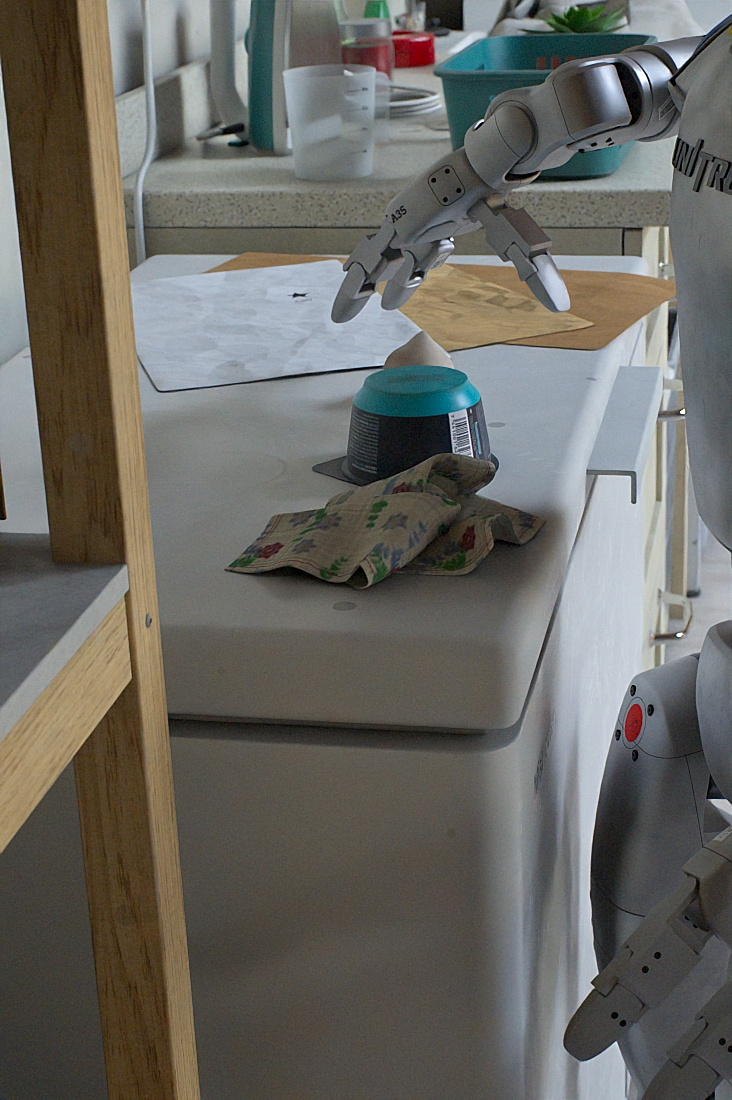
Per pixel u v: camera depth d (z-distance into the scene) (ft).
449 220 4.635
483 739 3.544
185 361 5.234
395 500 3.800
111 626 2.989
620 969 3.212
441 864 3.587
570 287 5.824
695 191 3.681
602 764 5.250
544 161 4.446
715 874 3.208
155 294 5.934
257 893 3.687
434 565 3.771
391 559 3.679
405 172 6.803
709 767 4.151
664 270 7.268
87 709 2.897
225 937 3.735
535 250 4.556
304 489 4.236
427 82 8.895
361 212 6.555
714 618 10.618
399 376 4.300
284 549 3.809
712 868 3.218
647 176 6.545
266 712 3.556
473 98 6.470
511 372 5.017
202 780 3.626
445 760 3.511
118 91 7.161
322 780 3.575
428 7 13.045
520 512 3.959
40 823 3.729
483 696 3.453
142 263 6.424
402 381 4.263
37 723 2.704
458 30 14.213
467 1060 3.723
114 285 2.924
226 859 3.674
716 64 3.762
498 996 3.680
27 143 2.827
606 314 5.509
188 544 3.952
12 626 2.816
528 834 3.728
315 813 3.602
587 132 4.318
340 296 4.833
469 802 3.533
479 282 5.905
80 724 2.870
